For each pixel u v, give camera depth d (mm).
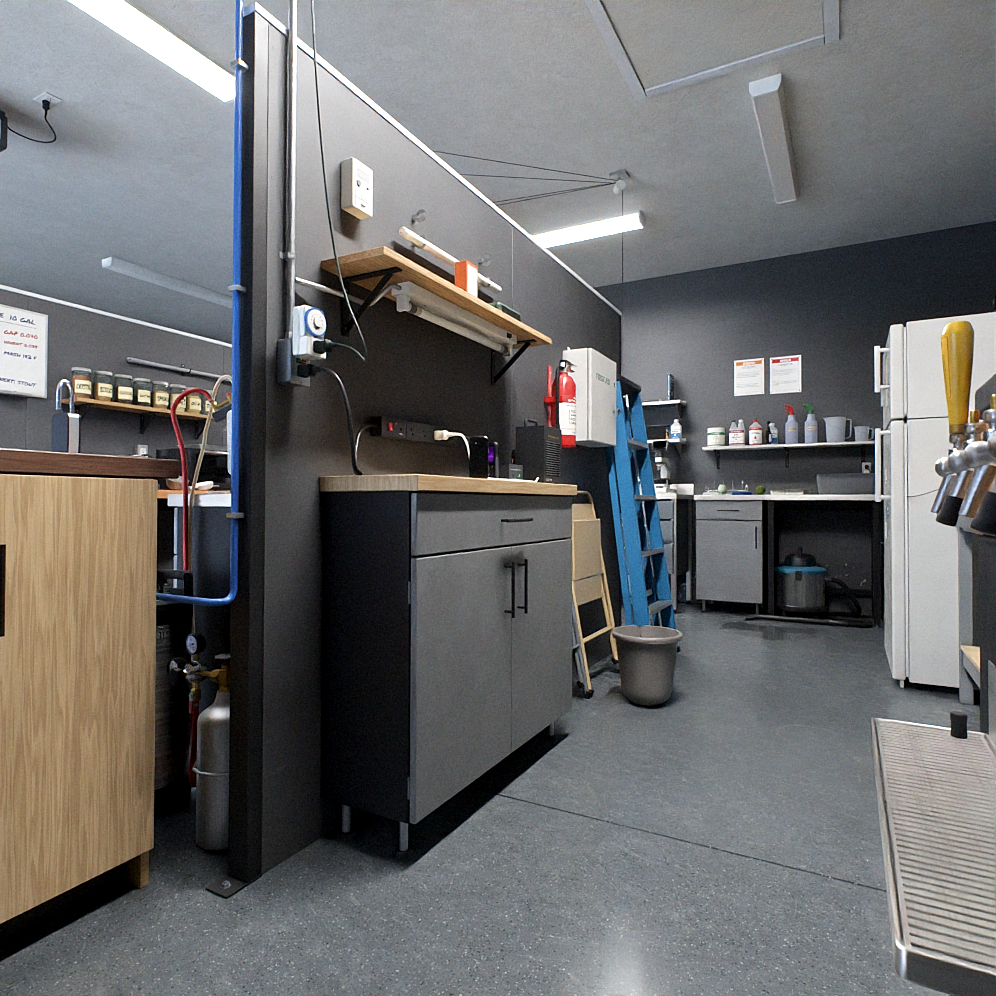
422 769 1490
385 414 1835
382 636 1514
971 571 2682
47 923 1275
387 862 1494
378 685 1518
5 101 3162
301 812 1545
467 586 1670
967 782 778
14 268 5425
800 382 5029
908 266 4702
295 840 1528
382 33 2697
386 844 1573
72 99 3145
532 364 2695
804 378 5020
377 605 1523
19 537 1173
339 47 2780
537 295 2742
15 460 1168
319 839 1595
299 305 1548
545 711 2096
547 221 4492
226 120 3314
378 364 1808
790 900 1355
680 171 3811
